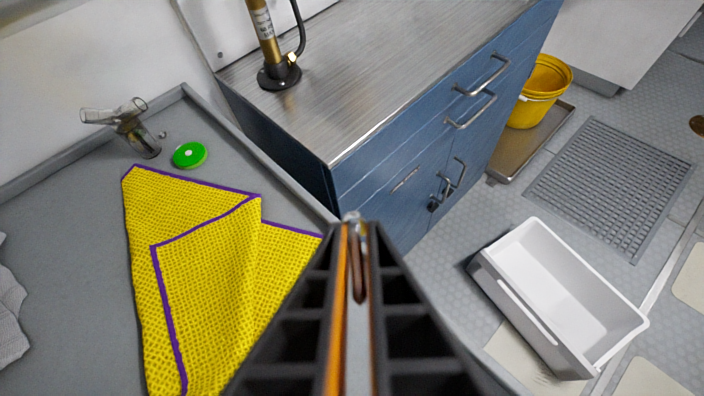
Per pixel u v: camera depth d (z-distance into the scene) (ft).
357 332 1.138
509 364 3.505
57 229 1.461
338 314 0.235
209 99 2.049
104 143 1.726
